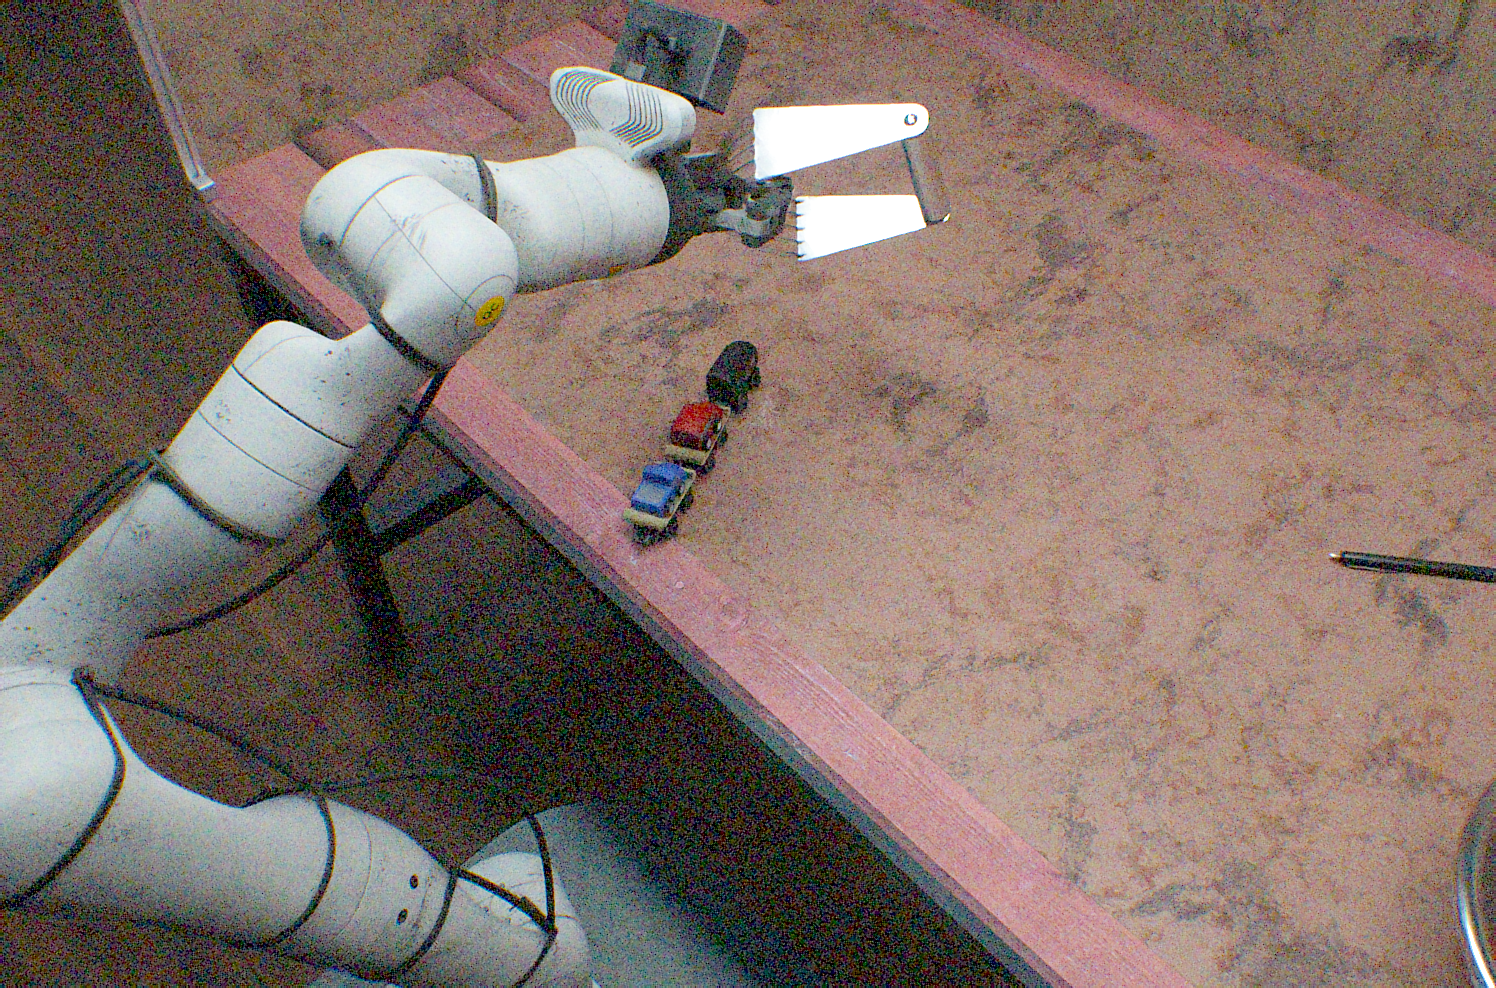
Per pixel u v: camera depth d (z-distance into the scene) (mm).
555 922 951
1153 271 1247
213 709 1828
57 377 2284
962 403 1129
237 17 1292
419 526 1791
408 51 1441
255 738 1796
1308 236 1281
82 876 629
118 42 3046
